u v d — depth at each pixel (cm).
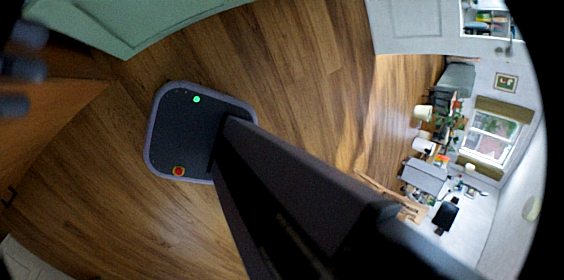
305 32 85.4
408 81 170.3
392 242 10.6
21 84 9.8
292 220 20.6
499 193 223.1
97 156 59.8
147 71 59.3
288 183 23.1
